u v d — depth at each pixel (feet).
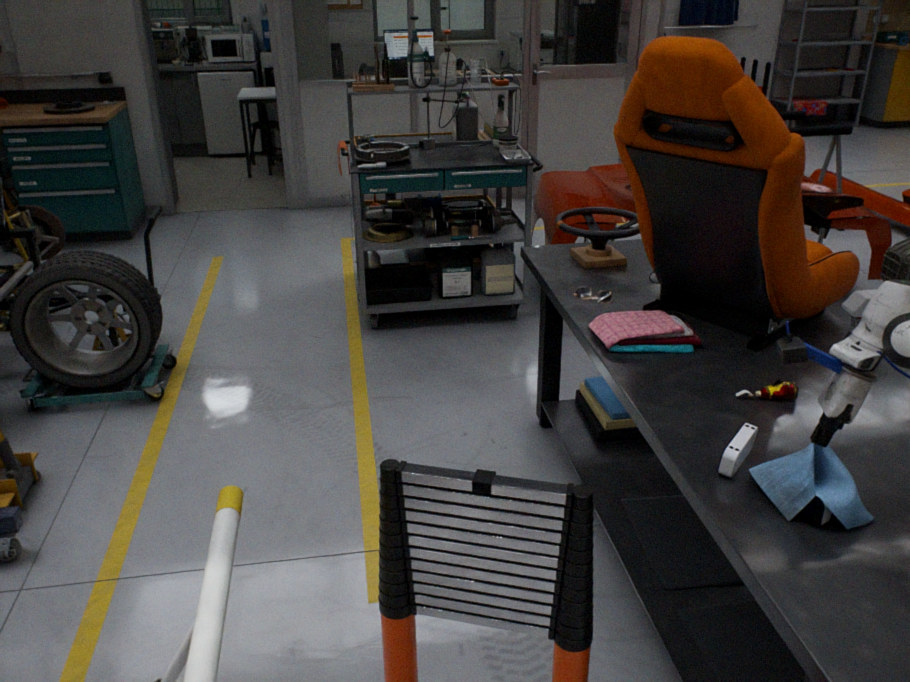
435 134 16.346
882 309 5.049
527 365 13.201
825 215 14.369
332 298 15.928
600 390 10.656
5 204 19.215
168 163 21.714
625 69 21.495
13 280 13.042
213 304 15.716
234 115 26.927
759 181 6.885
